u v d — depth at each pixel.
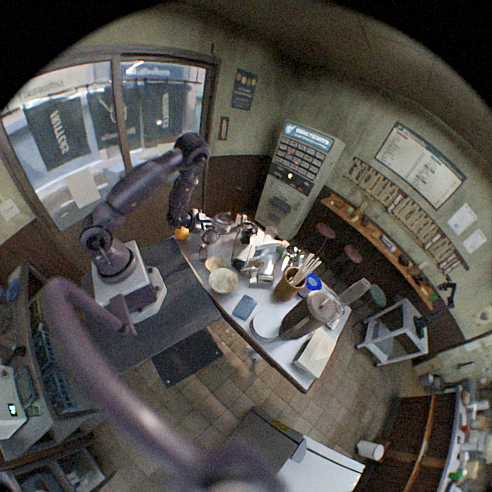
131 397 0.075
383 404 1.403
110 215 0.242
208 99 0.793
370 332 1.631
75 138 0.444
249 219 2.492
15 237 0.405
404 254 1.367
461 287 0.926
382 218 1.370
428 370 1.571
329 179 1.538
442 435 0.551
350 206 1.560
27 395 0.257
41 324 0.623
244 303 0.638
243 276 0.722
